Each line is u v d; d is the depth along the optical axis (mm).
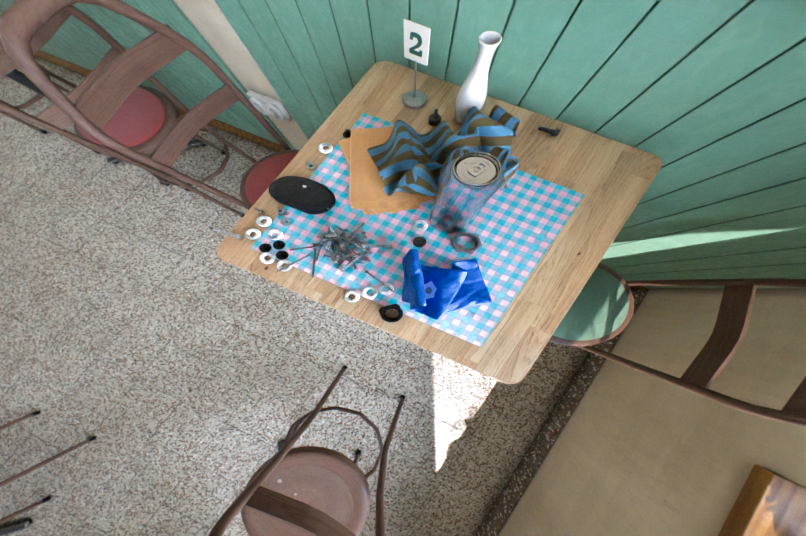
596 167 389
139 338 1096
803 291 606
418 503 984
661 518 569
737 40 256
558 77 362
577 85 361
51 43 1048
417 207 380
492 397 1034
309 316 1096
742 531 456
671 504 569
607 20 282
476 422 1022
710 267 668
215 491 1004
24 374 1083
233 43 591
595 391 915
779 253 518
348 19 407
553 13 295
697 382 437
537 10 298
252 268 376
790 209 413
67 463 1030
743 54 264
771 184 386
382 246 365
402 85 416
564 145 395
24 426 1052
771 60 262
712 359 445
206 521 989
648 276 875
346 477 588
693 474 569
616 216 377
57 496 1012
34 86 803
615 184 384
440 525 972
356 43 444
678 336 788
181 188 1193
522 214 379
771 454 495
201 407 1050
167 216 1174
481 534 939
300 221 384
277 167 690
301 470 592
